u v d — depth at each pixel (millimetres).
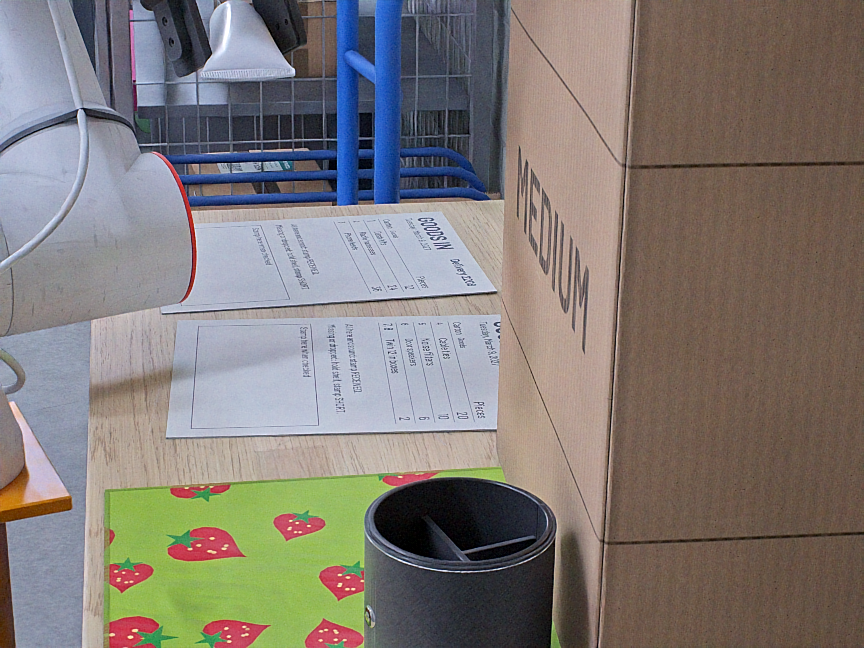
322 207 1733
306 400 1318
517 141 1118
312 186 3560
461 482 992
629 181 827
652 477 885
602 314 876
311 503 1170
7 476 1316
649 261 843
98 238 1297
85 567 1095
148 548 1112
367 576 946
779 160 832
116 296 1323
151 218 1317
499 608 917
